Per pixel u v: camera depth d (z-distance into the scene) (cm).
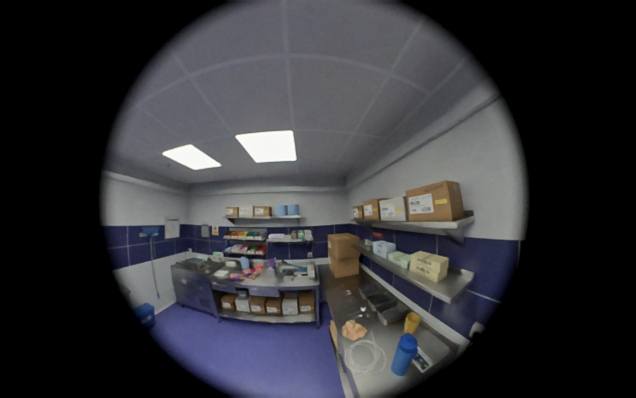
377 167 117.2
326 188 218.0
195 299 107.5
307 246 202.2
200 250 175.4
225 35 19.0
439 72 29.2
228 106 57.7
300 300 142.3
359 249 119.6
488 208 25.0
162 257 110.5
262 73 42.0
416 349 20.6
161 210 123.1
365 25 20.2
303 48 32.0
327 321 132.8
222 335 83.0
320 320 135.8
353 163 169.2
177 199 160.8
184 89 34.0
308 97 61.8
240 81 43.3
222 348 64.6
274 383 40.4
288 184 217.2
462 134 33.8
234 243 186.6
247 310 124.7
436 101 42.7
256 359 63.6
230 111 62.2
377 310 64.5
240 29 18.8
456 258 38.5
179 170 127.9
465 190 36.9
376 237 128.0
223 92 46.6
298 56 35.7
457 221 30.4
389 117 74.7
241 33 20.5
